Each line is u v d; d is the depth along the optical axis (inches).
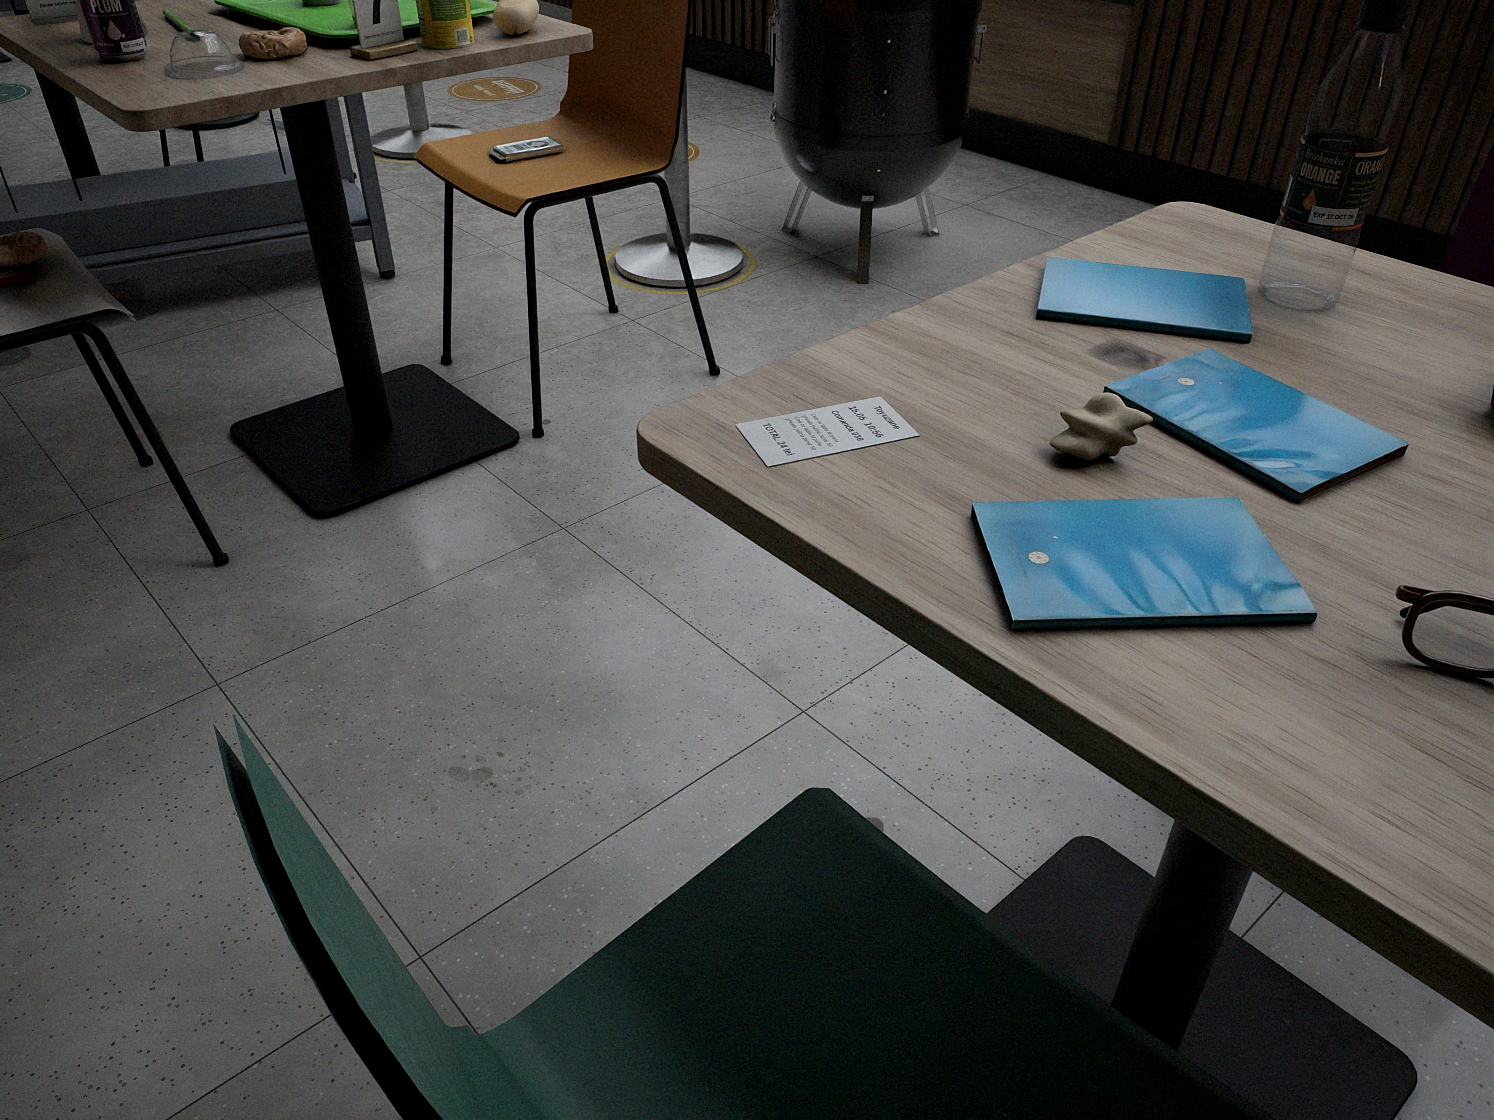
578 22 89.03
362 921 21.12
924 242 119.90
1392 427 30.29
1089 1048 28.25
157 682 64.72
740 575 73.03
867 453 29.11
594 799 57.82
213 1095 45.31
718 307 106.41
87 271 69.51
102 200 100.59
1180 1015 42.42
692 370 96.07
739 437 29.74
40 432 87.34
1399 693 21.97
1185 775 20.24
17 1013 48.15
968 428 30.16
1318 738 20.99
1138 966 42.16
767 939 30.59
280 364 96.69
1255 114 116.89
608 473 82.87
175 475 69.71
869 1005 29.21
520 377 94.93
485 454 84.32
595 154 86.67
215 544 72.98
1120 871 53.54
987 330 35.03
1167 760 20.53
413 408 89.30
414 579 72.57
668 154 82.82
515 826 56.39
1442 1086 45.79
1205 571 24.59
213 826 56.32
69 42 65.73
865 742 61.12
